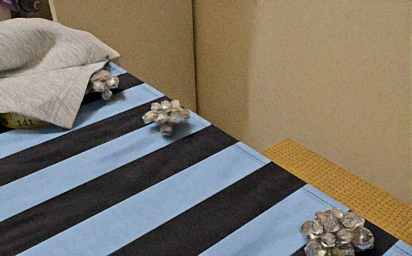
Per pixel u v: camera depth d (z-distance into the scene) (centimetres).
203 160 27.6
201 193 24.9
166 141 29.4
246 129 100.5
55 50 37.2
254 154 28.1
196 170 26.7
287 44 79.7
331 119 78.8
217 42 95.6
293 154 79.3
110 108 33.2
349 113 75.0
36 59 36.9
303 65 78.8
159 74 98.6
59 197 24.8
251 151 28.3
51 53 37.0
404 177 71.6
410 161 69.4
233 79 96.6
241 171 26.6
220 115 106.6
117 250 21.5
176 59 99.9
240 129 102.4
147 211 23.8
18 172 26.8
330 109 78.0
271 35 81.9
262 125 95.3
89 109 33.1
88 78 33.0
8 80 33.1
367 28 65.7
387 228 63.7
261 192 25.0
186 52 100.9
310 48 75.9
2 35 34.6
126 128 30.8
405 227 63.9
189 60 102.7
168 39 95.6
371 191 70.6
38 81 32.9
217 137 29.8
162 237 22.2
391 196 69.5
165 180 26.0
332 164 76.7
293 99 84.4
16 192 25.2
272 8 78.9
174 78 102.2
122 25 86.4
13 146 29.1
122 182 25.8
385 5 61.9
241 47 90.0
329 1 68.9
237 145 28.9
